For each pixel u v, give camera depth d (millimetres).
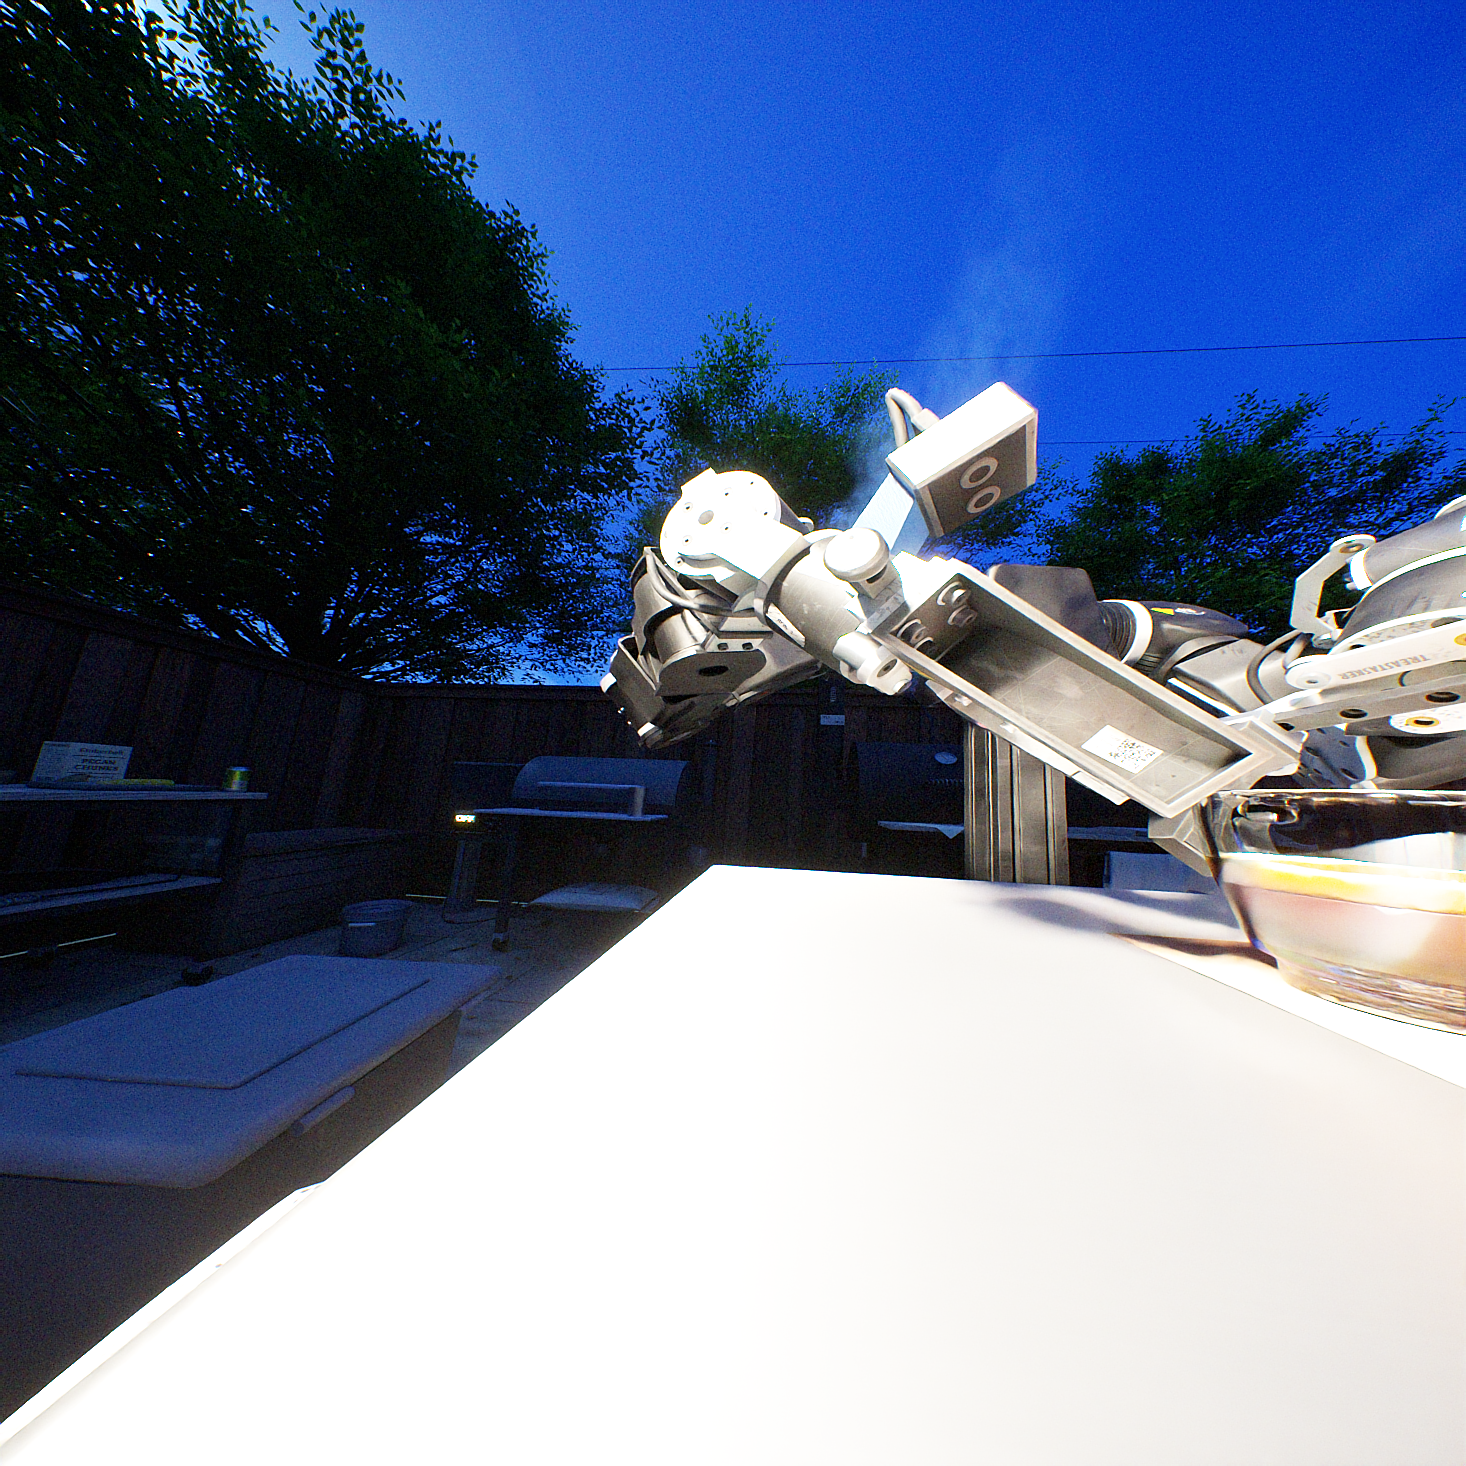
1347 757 285
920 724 2979
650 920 157
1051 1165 57
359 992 613
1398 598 163
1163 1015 100
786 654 410
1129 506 9310
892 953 133
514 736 3257
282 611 4163
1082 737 116
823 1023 90
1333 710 171
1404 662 154
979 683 124
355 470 3606
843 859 2867
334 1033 520
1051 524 8699
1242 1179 56
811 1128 62
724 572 191
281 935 2118
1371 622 163
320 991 611
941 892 226
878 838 2053
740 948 132
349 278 3511
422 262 5334
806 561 173
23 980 1627
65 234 2930
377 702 3384
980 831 443
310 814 3003
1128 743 114
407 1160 54
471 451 4182
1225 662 396
